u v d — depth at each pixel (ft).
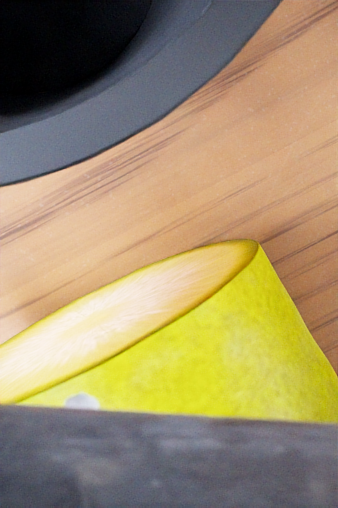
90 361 0.351
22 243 0.534
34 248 0.536
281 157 0.536
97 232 0.537
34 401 0.339
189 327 0.352
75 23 0.482
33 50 0.483
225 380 0.359
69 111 0.200
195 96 0.520
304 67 0.523
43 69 0.487
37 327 0.507
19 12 0.477
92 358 0.354
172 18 0.315
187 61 0.200
